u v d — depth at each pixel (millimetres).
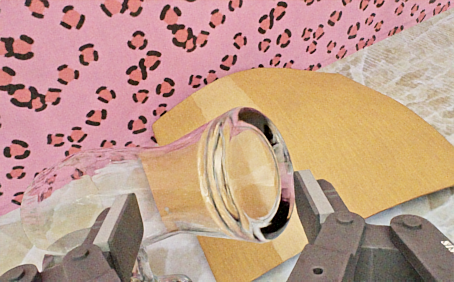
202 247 312
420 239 101
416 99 444
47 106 350
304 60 492
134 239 148
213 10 380
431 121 414
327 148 319
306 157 314
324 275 87
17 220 387
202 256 328
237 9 394
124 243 135
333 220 115
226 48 416
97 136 397
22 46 309
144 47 365
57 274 116
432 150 339
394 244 108
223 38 406
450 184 314
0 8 286
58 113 360
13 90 326
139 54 367
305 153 316
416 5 546
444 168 326
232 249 302
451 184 314
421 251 97
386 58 516
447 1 580
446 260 93
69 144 386
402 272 109
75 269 109
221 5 381
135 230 151
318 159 313
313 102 359
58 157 388
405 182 305
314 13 453
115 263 126
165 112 425
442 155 339
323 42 491
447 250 96
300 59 487
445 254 95
